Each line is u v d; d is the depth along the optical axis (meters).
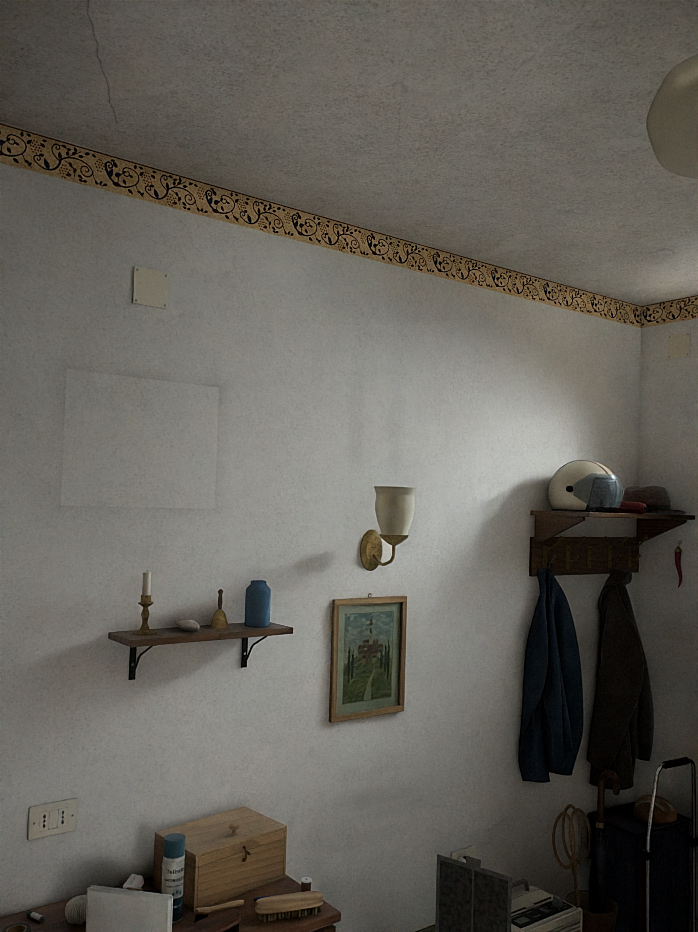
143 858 2.247
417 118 1.956
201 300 2.367
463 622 2.975
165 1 1.535
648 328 3.611
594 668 3.419
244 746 2.434
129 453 2.234
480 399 3.040
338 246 2.660
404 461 2.817
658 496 3.318
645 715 3.361
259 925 2.002
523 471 3.176
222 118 1.986
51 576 2.107
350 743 2.666
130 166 2.246
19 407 2.065
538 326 3.236
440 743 2.901
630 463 3.585
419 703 2.845
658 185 2.316
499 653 3.084
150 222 2.278
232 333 2.426
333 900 2.619
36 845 2.081
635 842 3.148
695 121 1.303
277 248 2.522
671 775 3.435
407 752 2.810
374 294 2.747
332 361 2.641
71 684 2.135
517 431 3.158
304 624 2.565
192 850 2.088
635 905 3.138
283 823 2.512
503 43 1.636
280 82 1.810
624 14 1.535
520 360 3.172
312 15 1.562
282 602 2.518
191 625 2.217
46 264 2.109
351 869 2.663
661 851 3.195
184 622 2.225
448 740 2.924
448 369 2.945
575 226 2.660
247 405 2.453
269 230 2.505
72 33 1.651
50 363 2.112
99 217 2.193
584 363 3.404
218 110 1.947
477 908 2.642
